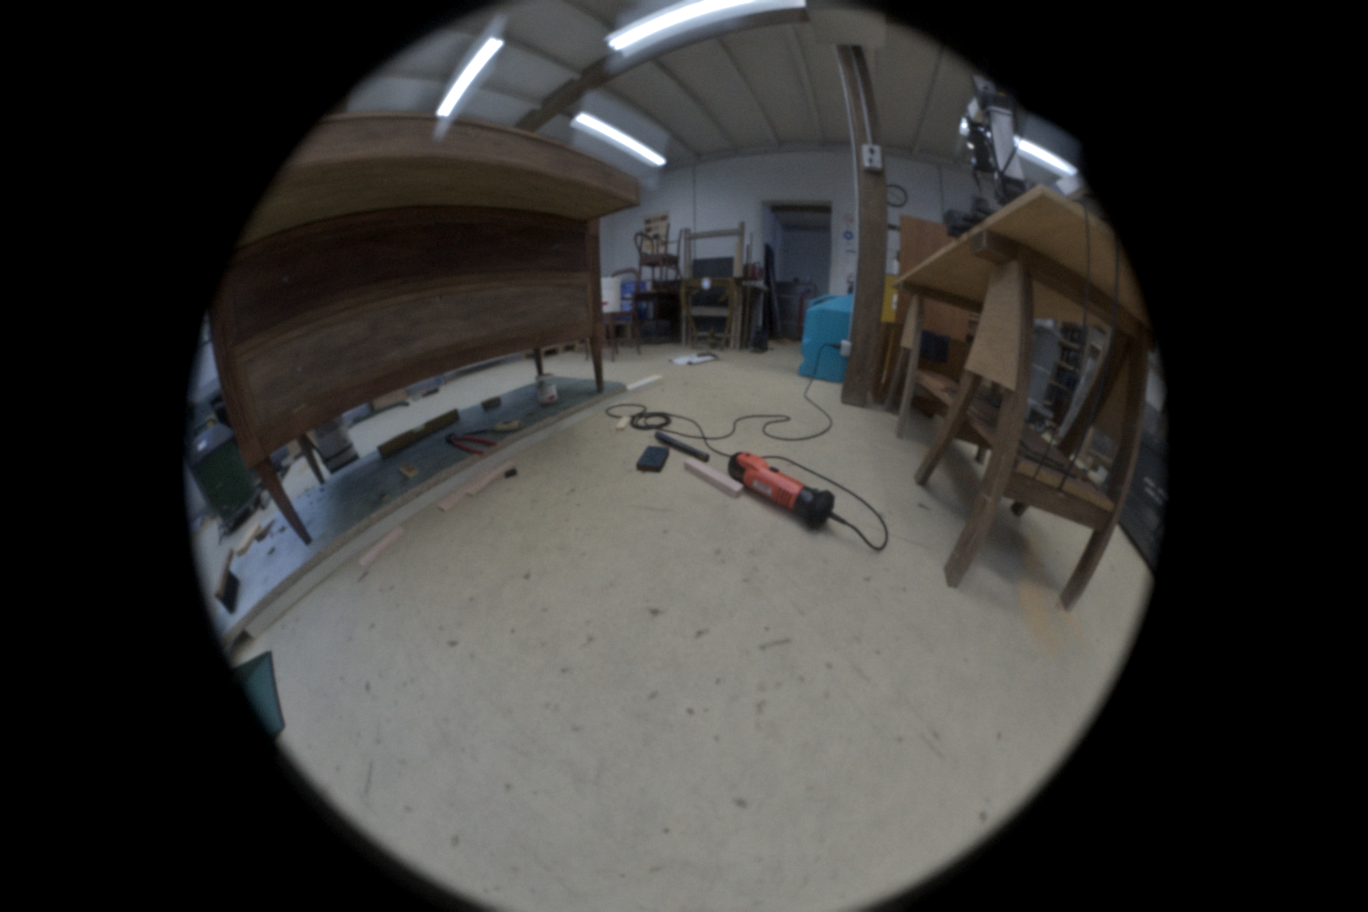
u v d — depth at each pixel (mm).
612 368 2063
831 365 1712
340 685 130
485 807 97
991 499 287
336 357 301
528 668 282
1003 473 269
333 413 325
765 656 311
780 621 359
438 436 829
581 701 254
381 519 447
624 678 288
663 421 1057
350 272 255
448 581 387
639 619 372
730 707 252
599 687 274
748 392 1426
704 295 3041
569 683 274
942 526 486
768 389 1495
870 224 818
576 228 766
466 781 118
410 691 192
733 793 153
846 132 1322
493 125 223
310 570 246
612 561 473
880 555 447
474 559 445
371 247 272
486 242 535
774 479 578
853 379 1236
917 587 363
